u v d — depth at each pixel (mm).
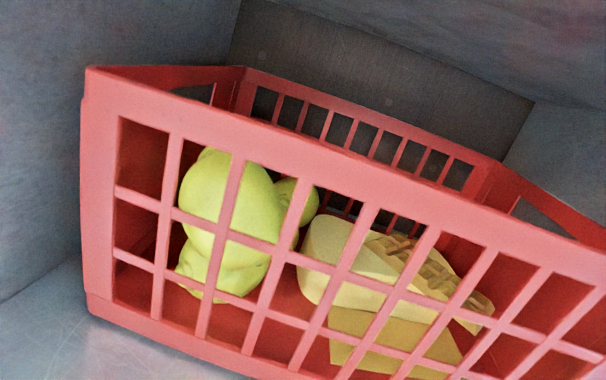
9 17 163
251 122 153
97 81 154
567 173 359
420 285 312
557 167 378
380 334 298
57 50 194
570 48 185
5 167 187
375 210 164
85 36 212
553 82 288
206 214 198
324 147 154
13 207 202
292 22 470
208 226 182
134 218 268
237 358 224
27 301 226
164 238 190
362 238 171
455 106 488
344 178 158
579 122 365
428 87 482
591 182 322
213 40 426
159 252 195
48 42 187
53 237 249
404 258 343
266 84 428
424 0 204
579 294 236
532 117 461
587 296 168
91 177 179
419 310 331
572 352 186
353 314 312
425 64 469
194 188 202
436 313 327
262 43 489
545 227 367
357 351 206
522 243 159
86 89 158
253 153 159
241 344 250
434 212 159
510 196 368
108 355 212
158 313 218
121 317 226
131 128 218
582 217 255
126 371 207
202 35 388
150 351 227
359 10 316
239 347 247
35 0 172
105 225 192
